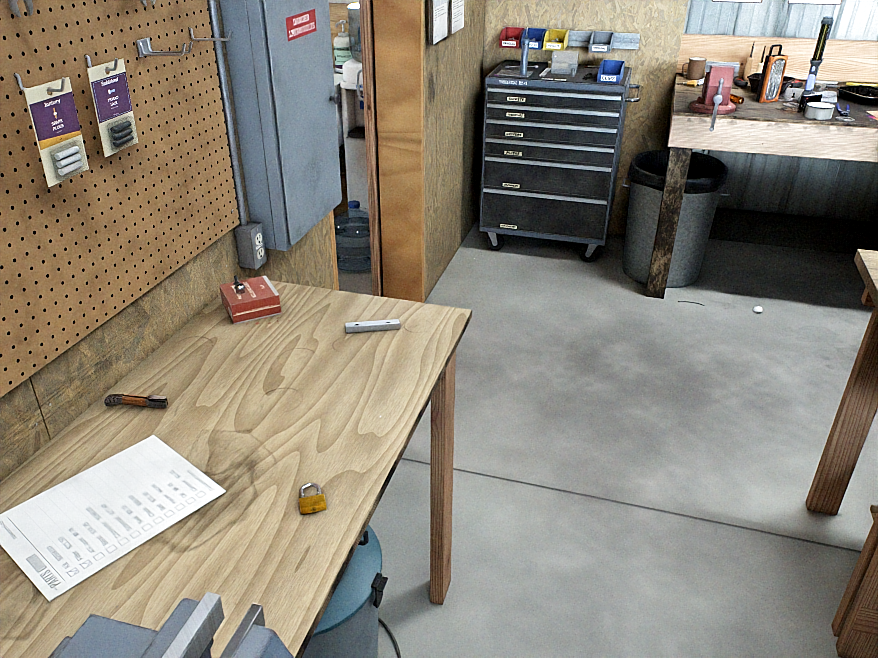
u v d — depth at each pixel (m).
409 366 1.516
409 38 2.978
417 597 2.115
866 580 1.850
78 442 1.303
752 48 3.645
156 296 1.539
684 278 3.755
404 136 3.187
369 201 3.361
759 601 2.119
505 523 2.362
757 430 2.784
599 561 2.234
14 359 1.178
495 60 4.048
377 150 3.282
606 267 3.976
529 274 3.898
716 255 4.115
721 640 2.008
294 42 1.740
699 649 1.983
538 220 3.938
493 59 4.049
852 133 3.051
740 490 2.505
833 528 2.364
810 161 3.996
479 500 2.450
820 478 2.361
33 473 1.235
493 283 3.805
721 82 2.974
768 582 2.177
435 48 3.180
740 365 3.163
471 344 3.291
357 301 1.754
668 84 3.868
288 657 0.753
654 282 3.642
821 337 3.367
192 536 1.116
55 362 1.293
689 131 3.216
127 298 1.417
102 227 1.323
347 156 3.948
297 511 1.161
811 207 4.107
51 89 1.097
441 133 3.470
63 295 1.257
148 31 1.368
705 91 3.157
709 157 3.737
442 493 1.879
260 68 1.652
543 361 3.177
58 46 1.173
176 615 0.759
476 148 4.235
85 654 0.791
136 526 1.129
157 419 1.360
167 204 1.494
